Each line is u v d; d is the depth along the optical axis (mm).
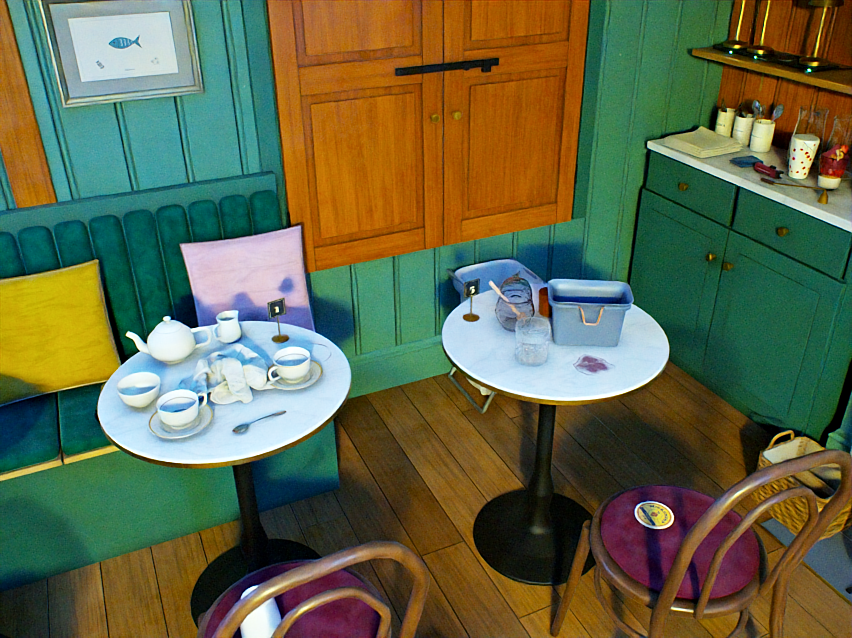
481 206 2932
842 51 2670
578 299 2034
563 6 2706
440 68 2597
